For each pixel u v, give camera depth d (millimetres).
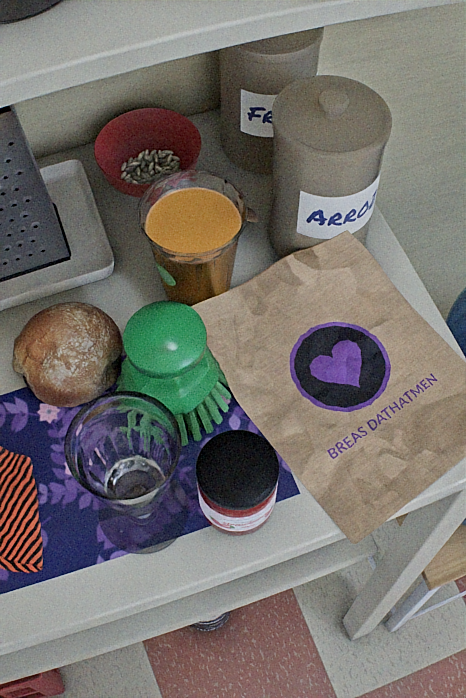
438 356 764
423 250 1397
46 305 801
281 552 670
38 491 699
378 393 745
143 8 485
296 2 486
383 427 727
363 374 756
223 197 737
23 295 784
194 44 479
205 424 720
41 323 720
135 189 825
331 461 711
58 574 660
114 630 1037
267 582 1070
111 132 871
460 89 1067
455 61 1015
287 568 1080
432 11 925
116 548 672
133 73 857
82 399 723
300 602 1492
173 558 668
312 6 485
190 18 478
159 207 732
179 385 686
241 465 626
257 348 771
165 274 737
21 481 687
